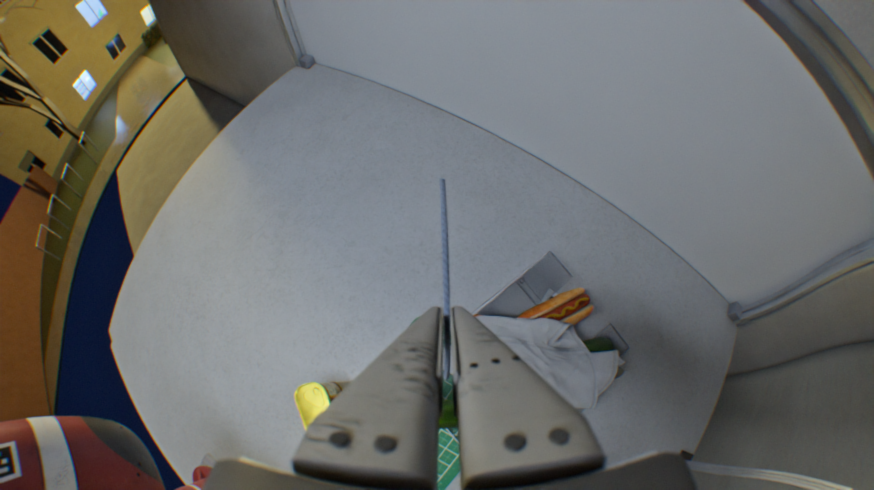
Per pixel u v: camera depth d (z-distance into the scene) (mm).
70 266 1332
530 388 66
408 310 519
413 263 549
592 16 294
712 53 191
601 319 511
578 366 400
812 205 141
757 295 402
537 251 559
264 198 601
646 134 405
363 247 560
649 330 499
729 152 290
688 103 297
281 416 441
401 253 556
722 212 382
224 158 652
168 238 567
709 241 456
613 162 508
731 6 88
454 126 669
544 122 541
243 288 527
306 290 529
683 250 536
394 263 549
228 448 401
